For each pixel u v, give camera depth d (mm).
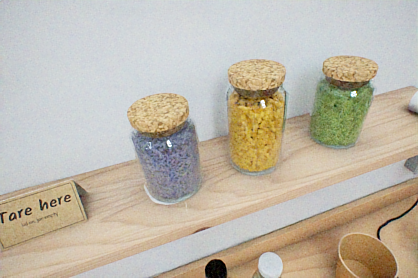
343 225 732
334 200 686
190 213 302
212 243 599
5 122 303
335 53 413
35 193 283
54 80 296
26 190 352
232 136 332
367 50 433
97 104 328
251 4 325
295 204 629
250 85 270
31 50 273
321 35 386
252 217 596
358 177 661
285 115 306
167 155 272
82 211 300
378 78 481
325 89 345
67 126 331
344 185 659
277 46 370
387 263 564
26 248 279
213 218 296
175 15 302
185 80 351
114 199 328
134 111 270
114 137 362
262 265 461
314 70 418
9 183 347
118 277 547
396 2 399
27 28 261
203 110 388
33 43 270
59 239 285
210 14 314
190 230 294
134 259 532
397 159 368
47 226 290
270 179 337
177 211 305
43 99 303
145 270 567
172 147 274
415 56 482
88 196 335
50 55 281
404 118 429
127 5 280
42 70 286
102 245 276
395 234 699
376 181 708
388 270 557
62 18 266
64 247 277
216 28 326
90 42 287
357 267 626
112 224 297
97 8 272
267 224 636
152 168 286
